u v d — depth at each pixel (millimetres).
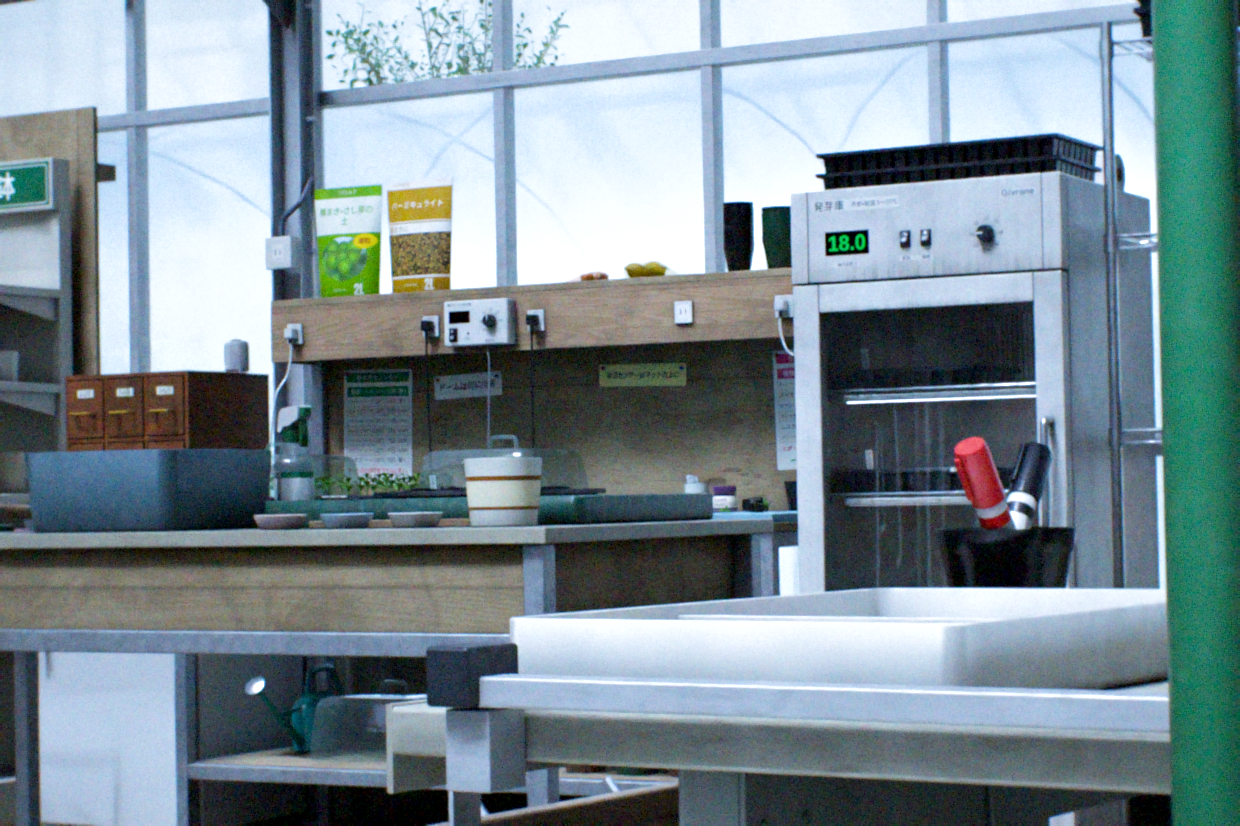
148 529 4173
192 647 4079
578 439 6531
